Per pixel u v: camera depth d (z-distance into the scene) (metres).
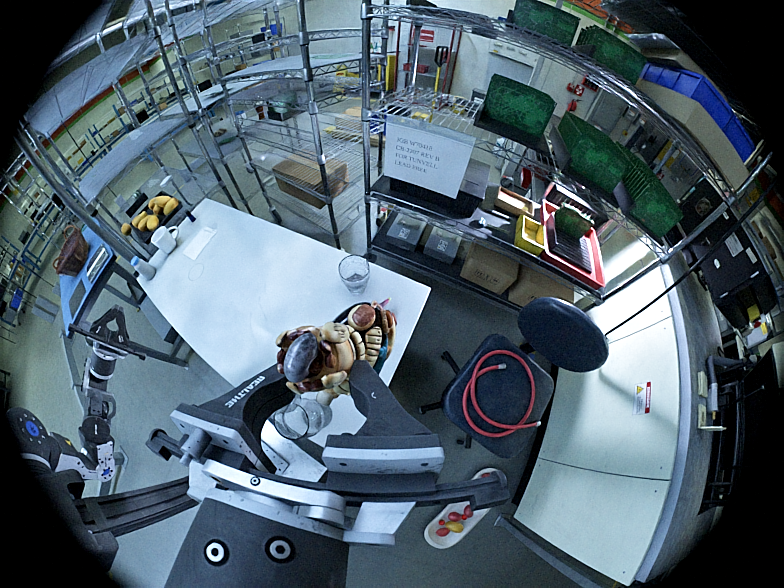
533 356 1.264
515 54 2.023
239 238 0.681
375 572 0.597
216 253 0.648
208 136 1.207
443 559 0.646
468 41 2.161
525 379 0.758
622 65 0.223
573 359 0.620
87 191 0.368
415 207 0.882
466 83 2.844
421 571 0.603
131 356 1.024
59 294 0.810
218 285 0.591
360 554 0.663
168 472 0.706
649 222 0.395
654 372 0.439
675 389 0.316
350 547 0.685
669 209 0.320
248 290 0.590
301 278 0.619
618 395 0.574
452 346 1.287
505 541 0.677
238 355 0.500
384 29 0.525
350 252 1.570
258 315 0.557
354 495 0.059
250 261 0.638
